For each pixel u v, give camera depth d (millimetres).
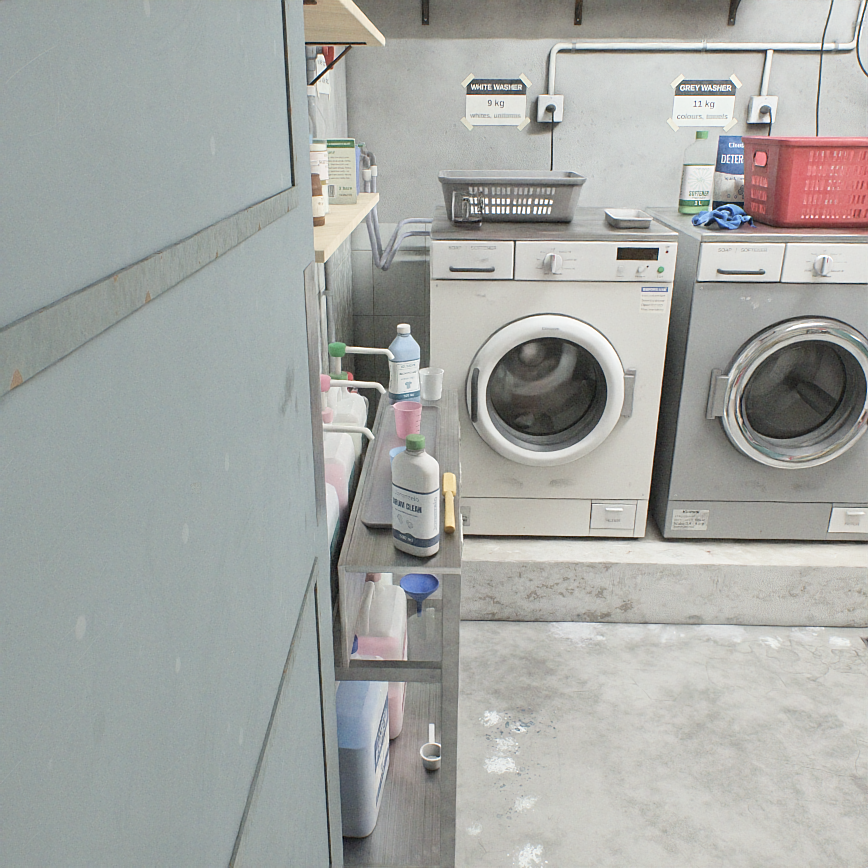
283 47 855
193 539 548
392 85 2877
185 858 536
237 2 658
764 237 2225
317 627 1120
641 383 2390
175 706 513
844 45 2777
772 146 2301
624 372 2380
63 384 355
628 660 2381
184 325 526
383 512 1485
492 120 2909
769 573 2473
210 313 586
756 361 2308
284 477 877
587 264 2264
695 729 2114
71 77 361
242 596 689
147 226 457
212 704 598
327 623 1239
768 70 2811
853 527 2543
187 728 538
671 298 2520
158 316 476
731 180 2644
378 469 1663
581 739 2078
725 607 2521
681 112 2883
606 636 2490
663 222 2630
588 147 2936
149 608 465
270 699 811
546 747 2051
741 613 2527
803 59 2814
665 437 2568
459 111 2903
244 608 697
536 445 2443
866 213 2519
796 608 2516
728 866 1728
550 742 2068
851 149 2239
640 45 2792
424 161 2967
